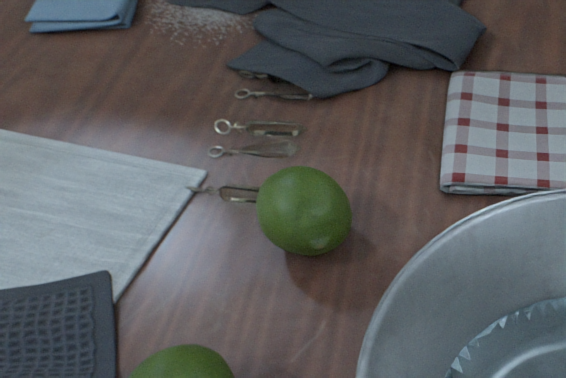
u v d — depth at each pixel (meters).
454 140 0.536
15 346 0.389
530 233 0.374
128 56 0.583
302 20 0.622
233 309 0.433
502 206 0.359
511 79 0.593
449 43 0.595
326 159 0.526
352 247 0.473
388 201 0.504
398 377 0.319
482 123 0.554
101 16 0.597
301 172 0.434
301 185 0.425
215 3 0.630
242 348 0.416
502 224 0.362
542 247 0.382
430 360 0.351
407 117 0.565
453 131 0.543
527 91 0.588
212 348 0.415
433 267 0.339
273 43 0.608
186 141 0.525
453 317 0.364
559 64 0.631
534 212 0.367
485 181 0.509
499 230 0.363
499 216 0.358
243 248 0.465
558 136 0.555
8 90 0.543
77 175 0.488
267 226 0.429
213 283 0.444
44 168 0.490
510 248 0.373
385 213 0.496
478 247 0.359
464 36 0.604
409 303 0.328
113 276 0.437
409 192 0.511
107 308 0.418
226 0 0.632
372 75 0.587
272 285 0.448
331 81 0.569
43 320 0.405
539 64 0.628
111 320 0.414
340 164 0.523
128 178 0.491
